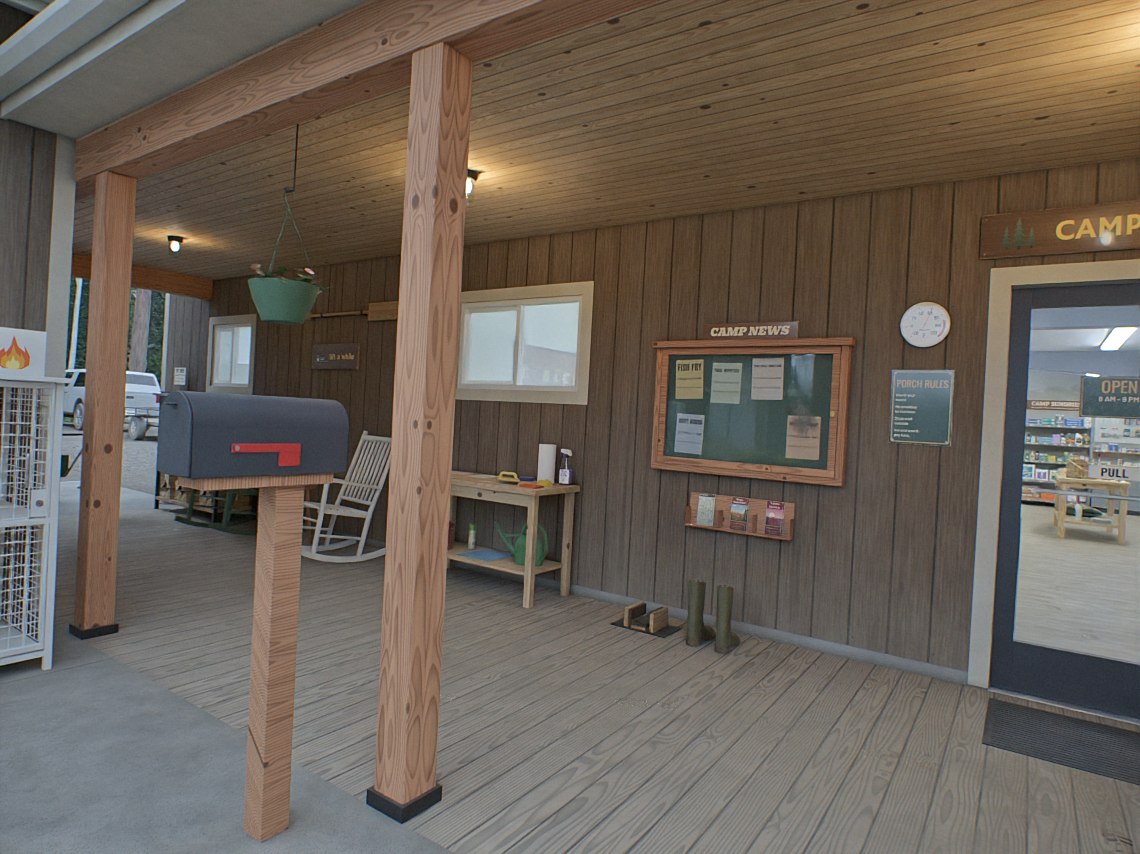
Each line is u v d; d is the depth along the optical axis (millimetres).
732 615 4137
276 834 1954
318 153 3625
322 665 3247
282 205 4627
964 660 3434
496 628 3953
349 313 6248
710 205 4152
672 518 4384
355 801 2143
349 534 6225
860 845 2050
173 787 2158
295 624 1976
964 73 2472
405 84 2342
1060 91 2556
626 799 2240
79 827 1928
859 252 3778
